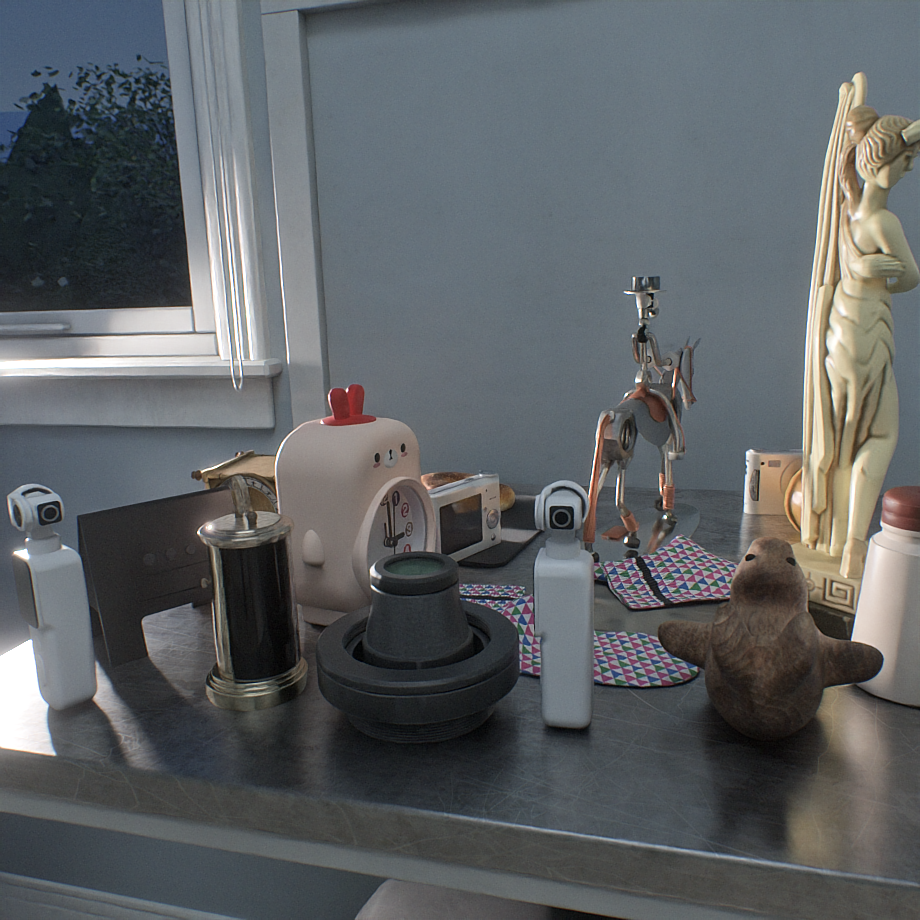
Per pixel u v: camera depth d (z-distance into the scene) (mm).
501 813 354
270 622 448
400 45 932
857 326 496
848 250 498
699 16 845
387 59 939
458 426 1010
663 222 896
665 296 912
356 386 556
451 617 422
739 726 393
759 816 346
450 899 791
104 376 1088
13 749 419
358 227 990
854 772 374
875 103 819
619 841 335
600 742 406
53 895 1369
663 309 916
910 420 872
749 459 770
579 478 983
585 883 343
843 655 410
